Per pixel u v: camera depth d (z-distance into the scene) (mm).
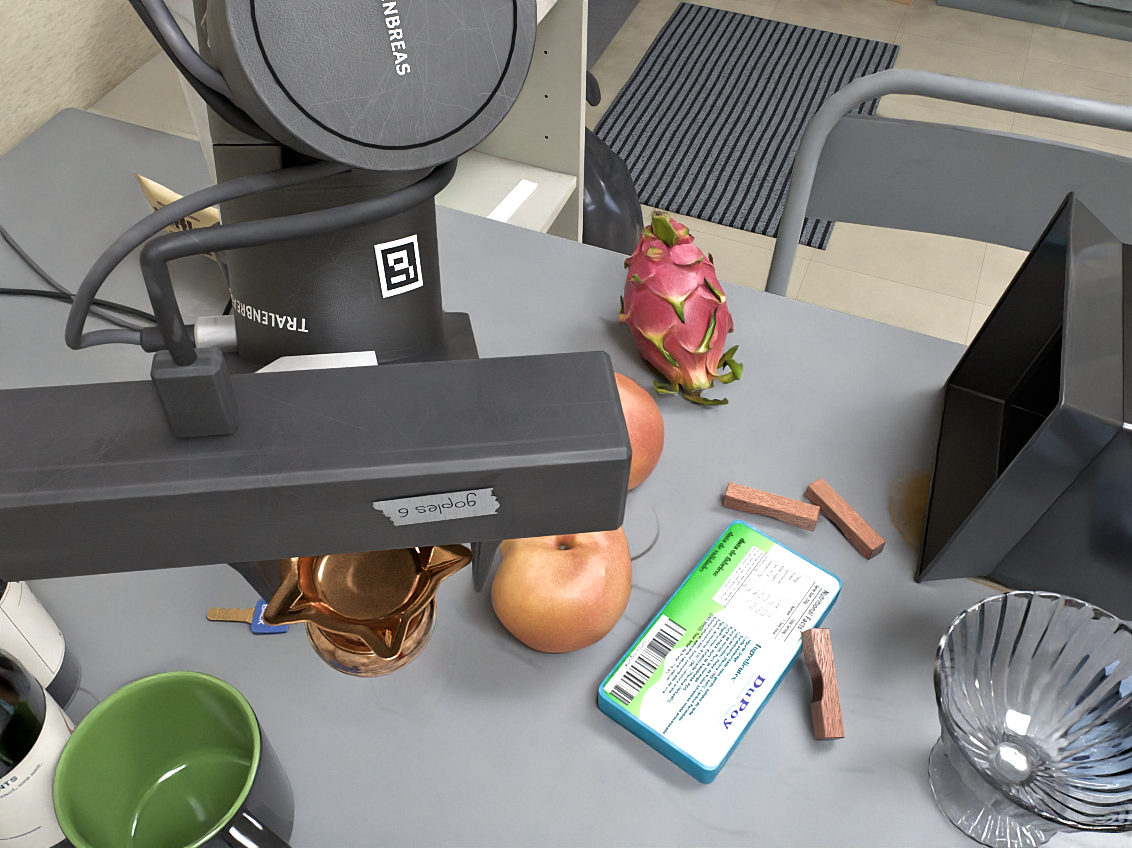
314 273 258
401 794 552
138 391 203
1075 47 2467
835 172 1014
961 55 2441
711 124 2245
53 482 187
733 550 632
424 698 587
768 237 2003
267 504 194
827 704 567
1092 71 2398
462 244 846
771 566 625
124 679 594
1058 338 668
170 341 176
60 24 948
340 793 552
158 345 283
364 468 192
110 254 240
